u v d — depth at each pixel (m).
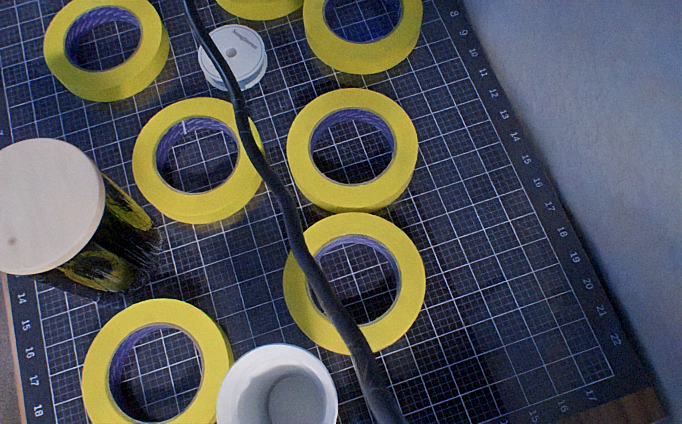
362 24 0.577
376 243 0.481
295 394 0.462
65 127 0.554
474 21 0.592
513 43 0.524
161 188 0.502
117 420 0.440
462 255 0.494
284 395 0.462
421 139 0.532
